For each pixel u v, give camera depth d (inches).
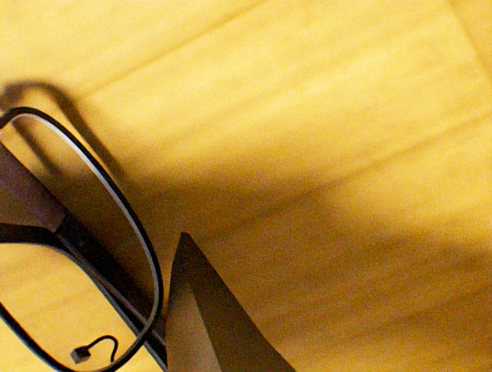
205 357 6.21
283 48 6.69
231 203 7.56
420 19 6.49
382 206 7.49
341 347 8.47
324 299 8.13
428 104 6.89
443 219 7.53
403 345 8.41
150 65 6.84
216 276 6.98
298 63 6.75
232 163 7.32
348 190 7.41
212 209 7.61
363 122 7.02
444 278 7.90
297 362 8.63
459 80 6.76
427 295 8.03
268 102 6.97
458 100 6.86
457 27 6.51
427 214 7.51
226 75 6.85
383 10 6.47
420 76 6.76
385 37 6.59
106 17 6.62
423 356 8.48
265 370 5.92
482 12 6.43
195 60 6.79
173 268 7.66
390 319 8.23
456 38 6.56
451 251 7.72
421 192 7.38
